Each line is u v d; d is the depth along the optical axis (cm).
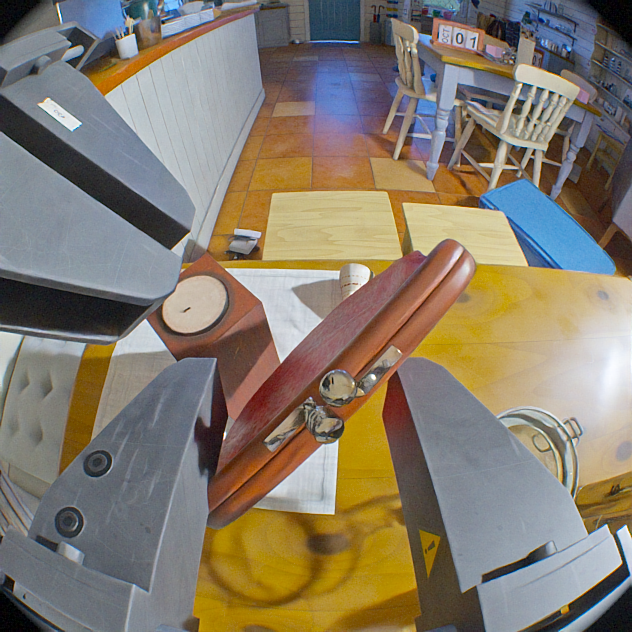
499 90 108.9
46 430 46.9
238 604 17.2
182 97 99.2
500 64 103.8
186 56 93.0
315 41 411.8
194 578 5.5
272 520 21.3
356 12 356.6
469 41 107.8
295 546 20.1
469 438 6.8
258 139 195.5
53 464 43.2
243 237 137.5
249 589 18.0
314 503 21.9
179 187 8.1
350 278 29.6
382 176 166.2
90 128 5.8
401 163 173.8
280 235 80.2
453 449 6.6
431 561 5.0
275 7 323.6
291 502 22.0
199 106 116.7
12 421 47.7
